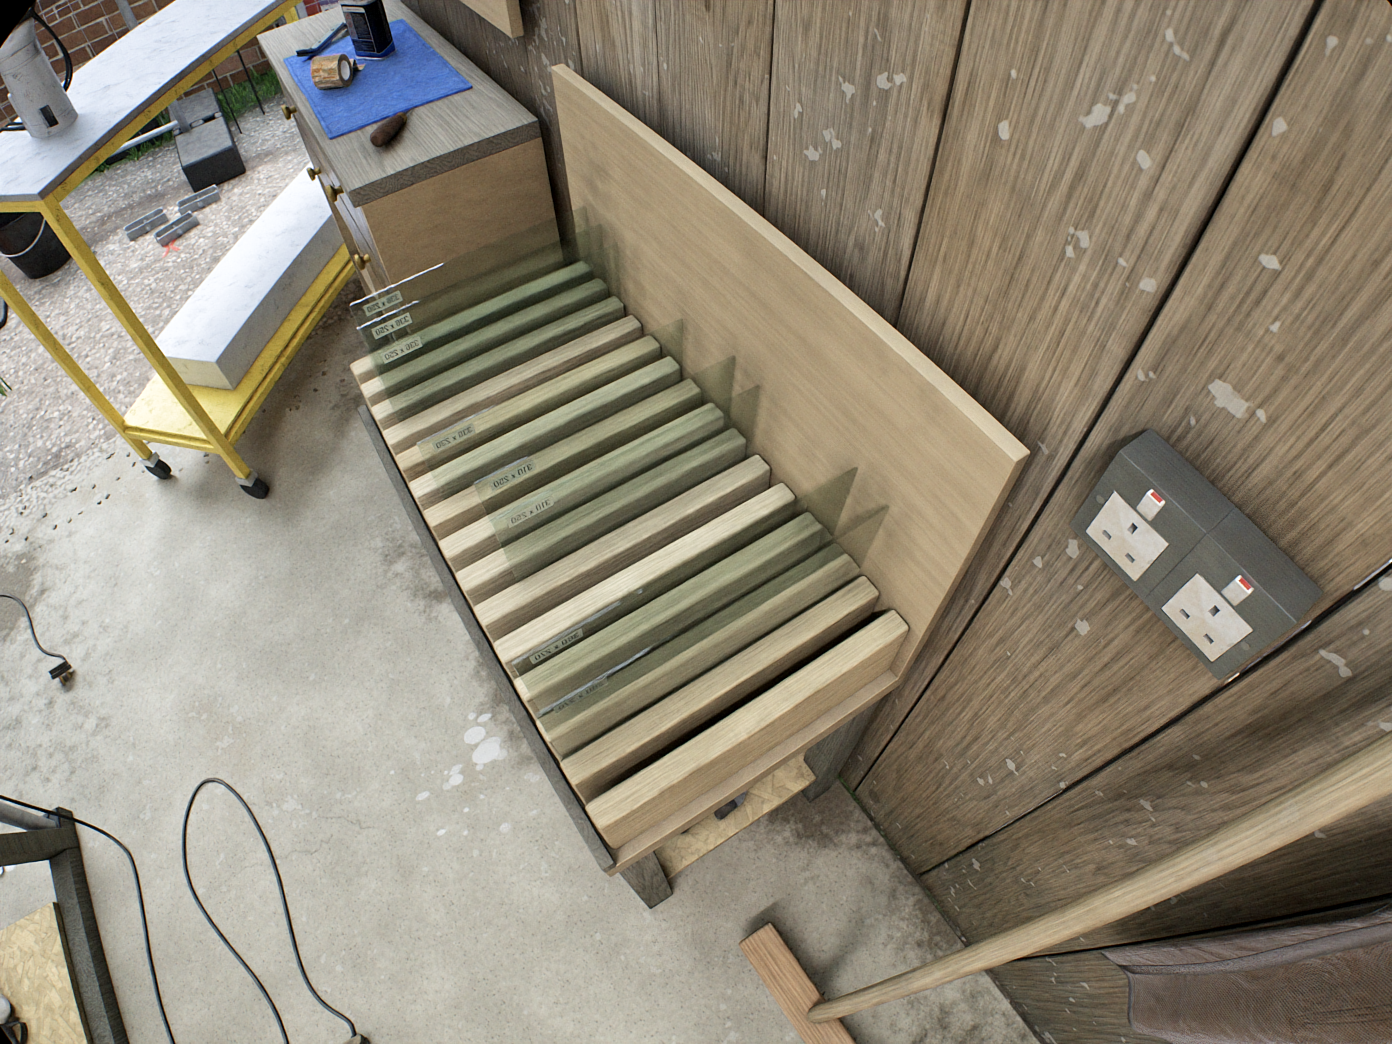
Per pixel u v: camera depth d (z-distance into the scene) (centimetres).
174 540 170.1
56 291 227.7
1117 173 38.8
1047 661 67.8
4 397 199.7
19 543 169.8
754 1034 117.0
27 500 177.4
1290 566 39.8
